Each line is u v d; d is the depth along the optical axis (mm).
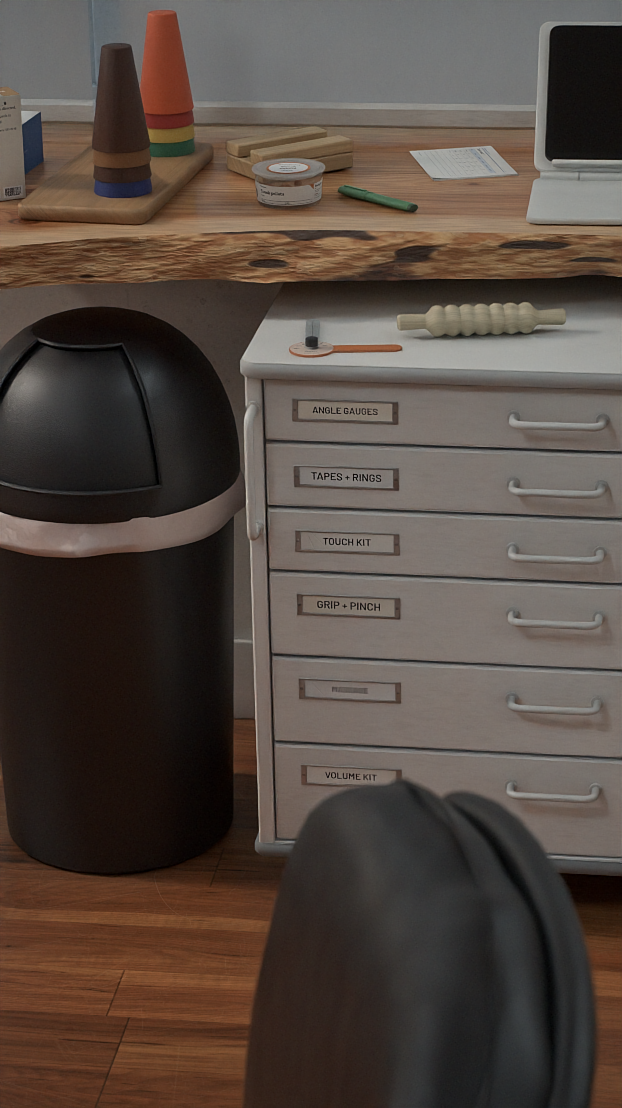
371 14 3382
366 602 3022
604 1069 2873
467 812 1499
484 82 3394
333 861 1476
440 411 2927
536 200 3119
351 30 3393
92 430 3066
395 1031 1292
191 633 3187
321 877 1489
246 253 3045
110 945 3125
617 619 2985
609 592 2974
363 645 3042
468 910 1343
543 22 3357
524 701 3038
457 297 3122
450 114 3410
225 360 3485
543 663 3017
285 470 2979
